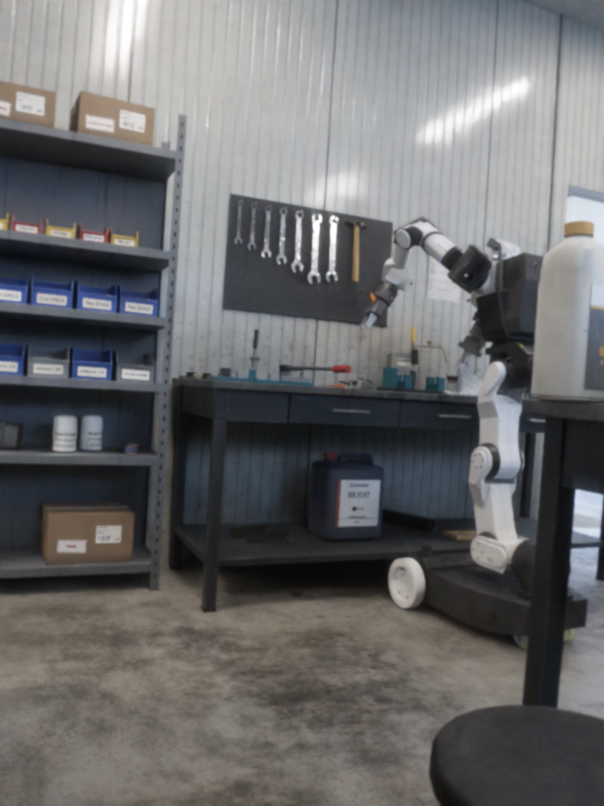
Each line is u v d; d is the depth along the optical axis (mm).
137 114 2688
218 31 3130
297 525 3262
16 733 1577
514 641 2414
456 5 3636
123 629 2294
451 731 830
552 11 3887
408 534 3214
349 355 3477
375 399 2762
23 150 2694
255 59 3207
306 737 1658
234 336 3232
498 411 2600
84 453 2698
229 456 3251
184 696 1834
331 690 1931
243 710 1777
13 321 2812
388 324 3559
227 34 3148
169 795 1383
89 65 2914
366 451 3542
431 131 3608
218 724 1694
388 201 3525
